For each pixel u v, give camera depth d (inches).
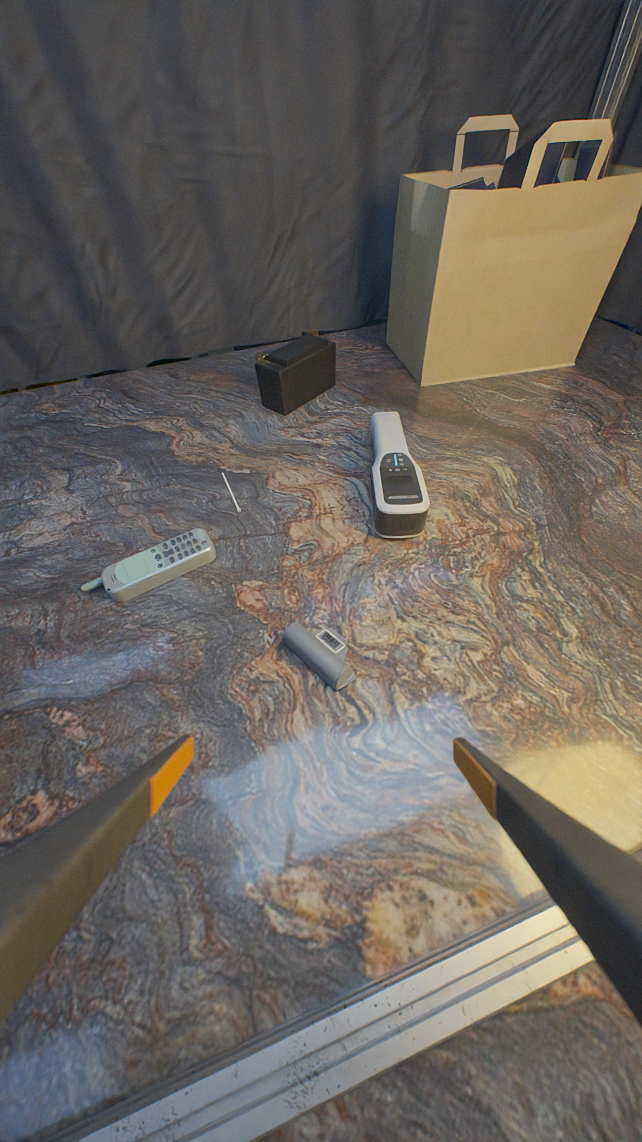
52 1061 9.20
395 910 10.59
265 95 25.30
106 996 9.84
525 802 4.23
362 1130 8.37
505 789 4.52
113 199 26.56
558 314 27.02
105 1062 9.15
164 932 10.55
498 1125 8.32
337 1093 7.96
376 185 30.80
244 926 10.54
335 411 27.57
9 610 17.79
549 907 9.60
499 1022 9.23
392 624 16.29
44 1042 9.40
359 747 13.28
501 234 22.86
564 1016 9.24
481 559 18.27
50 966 10.24
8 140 23.28
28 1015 9.70
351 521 20.36
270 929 10.47
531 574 17.57
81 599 17.98
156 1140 7.84
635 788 12.11
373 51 25.49
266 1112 7.86
